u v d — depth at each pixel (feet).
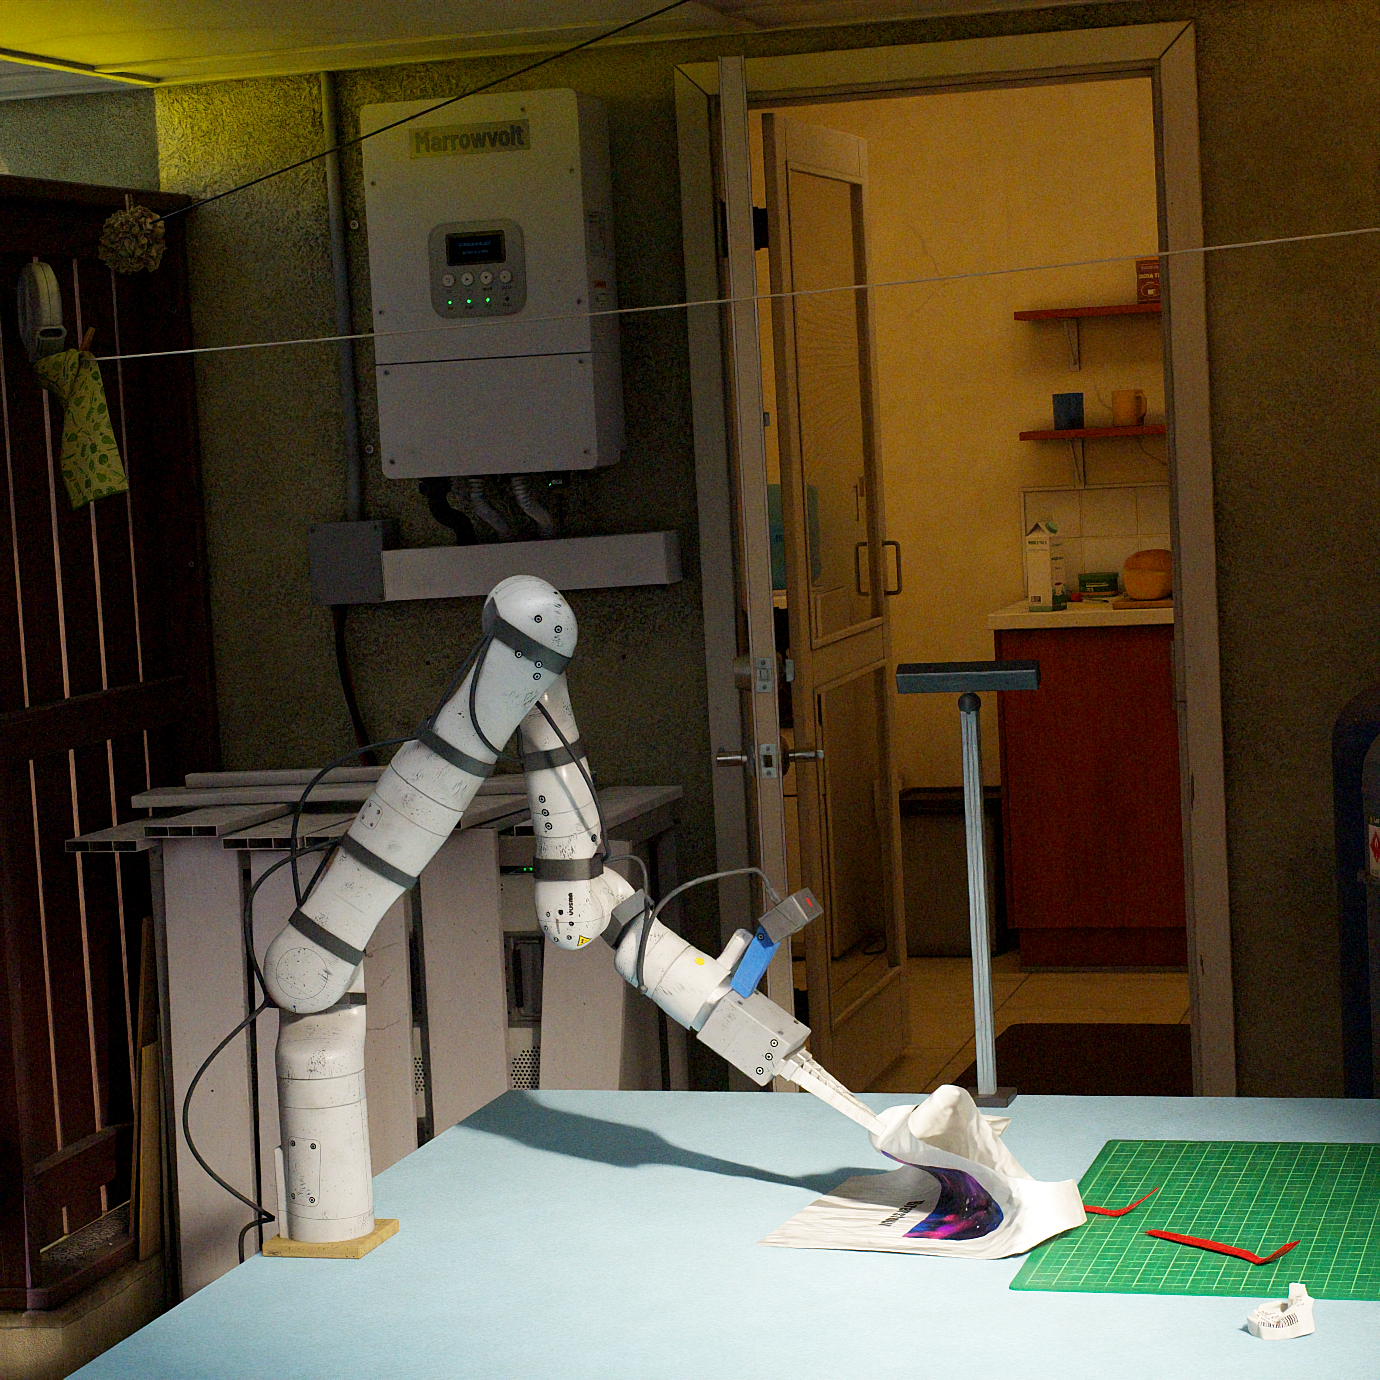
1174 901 25.809
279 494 20.677
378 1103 18.707
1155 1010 24.500
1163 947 26.088
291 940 10.720
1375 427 18.713
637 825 19.119
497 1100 13.150
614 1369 9.392
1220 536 19.023
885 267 27.892
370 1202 10.946
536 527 20.210
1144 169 27.188
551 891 10.916
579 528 20.137
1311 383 18.791
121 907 20.190
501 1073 18.581
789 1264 10.422
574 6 17.956
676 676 20.060
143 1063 19.120
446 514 19.642
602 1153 12.115
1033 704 25.966
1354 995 17.999
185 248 20.642
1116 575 27.285
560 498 19.382
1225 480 18.991
